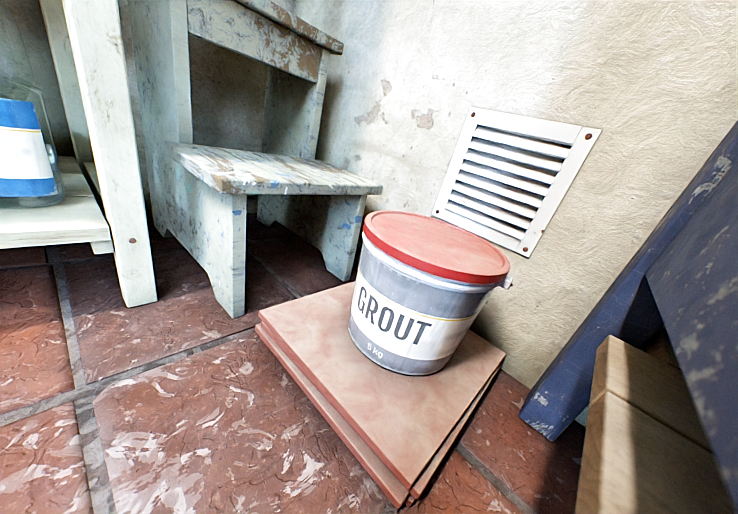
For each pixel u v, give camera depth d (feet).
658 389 0.658
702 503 0.418
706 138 0.951
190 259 1.772
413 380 1.138
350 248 1.888
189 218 1.501
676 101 0.980
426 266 0.873
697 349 0.389
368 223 1.053
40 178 1.049
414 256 0.878
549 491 1.032
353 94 1.948
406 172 1.778
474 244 1.198
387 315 1.029
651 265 0.895
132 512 0.711
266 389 1.107
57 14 1.357
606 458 0.447
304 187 1.304
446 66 1.487
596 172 1.160
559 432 1.192
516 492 1.001
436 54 1.511
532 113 1.270
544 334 1.411
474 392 1.164
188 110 1.342
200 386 1.050
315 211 2.043
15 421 0.816
